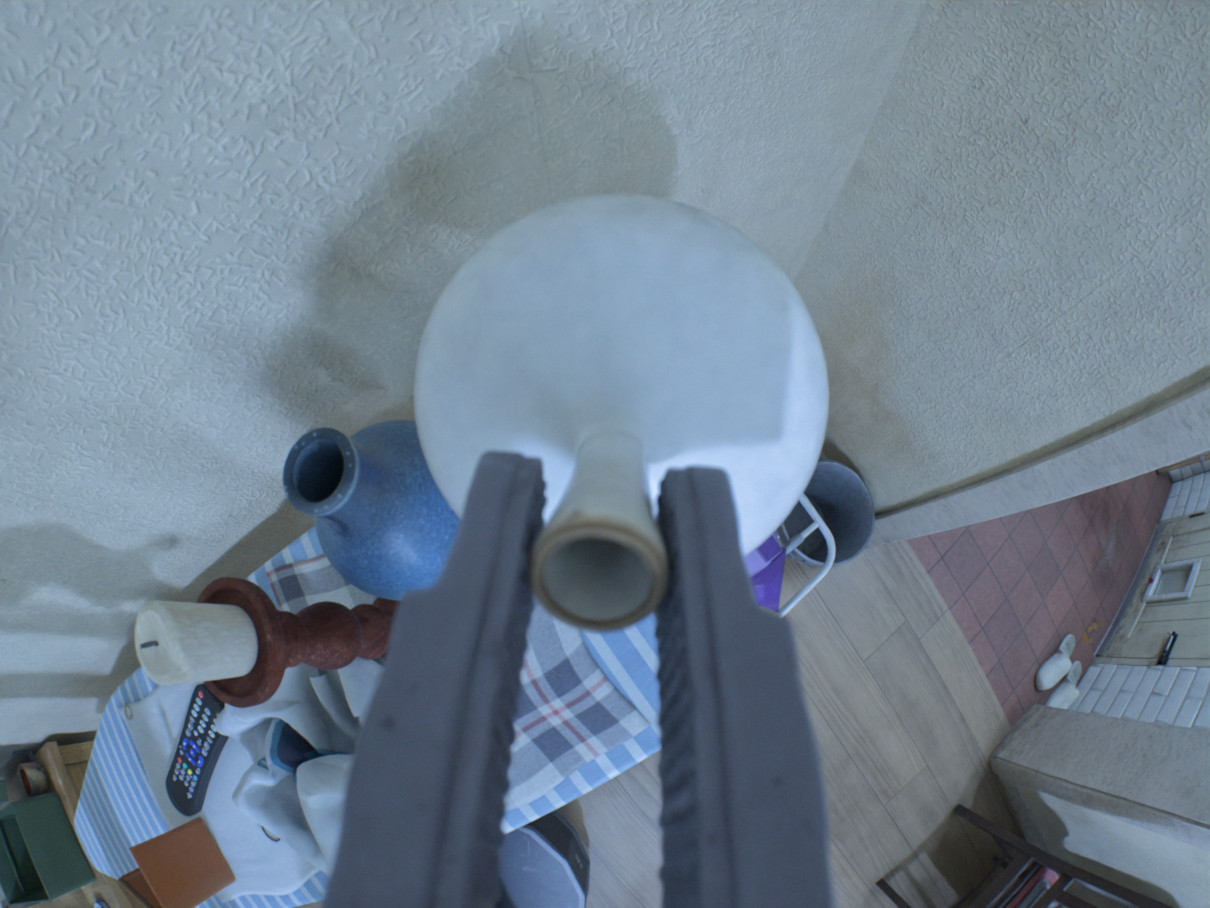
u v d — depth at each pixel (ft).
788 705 0.167
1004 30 0.841
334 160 0.748
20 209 0.298
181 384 0.894
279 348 1.063
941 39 1.098
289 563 1.401
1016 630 3.820
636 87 1.014
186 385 0.910
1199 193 0.542
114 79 0.297
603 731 1.252
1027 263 1.444
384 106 0.713
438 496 0.818
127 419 0.818
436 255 1.174
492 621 0.191
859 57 1.234
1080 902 1.232
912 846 3.241
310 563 1.396
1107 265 1.065
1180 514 3.556
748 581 0.218
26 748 1.198
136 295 0.631
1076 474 1.625
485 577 0.206
